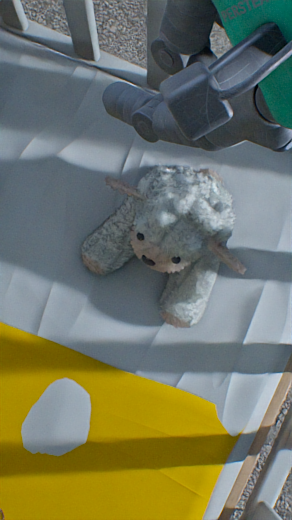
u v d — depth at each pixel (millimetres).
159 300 1092
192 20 461
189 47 476
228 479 1099
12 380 1095
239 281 1108
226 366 1101
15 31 1247
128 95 535
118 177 1116
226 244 1108
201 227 964
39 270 1106
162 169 986
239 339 1104
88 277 1105
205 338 1105
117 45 1509
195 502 1091
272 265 1111
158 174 969
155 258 990
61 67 1125
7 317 1101
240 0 425
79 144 1119
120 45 1509
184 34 469
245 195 1112
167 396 1096
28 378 1095
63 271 1106
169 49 482
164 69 492
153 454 1092
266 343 1105
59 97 1121
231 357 1102
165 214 960
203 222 961
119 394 1095
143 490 1090
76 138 1120
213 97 390
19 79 1122
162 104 523
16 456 1090
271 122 471
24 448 1091
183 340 1104
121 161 1118
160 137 528
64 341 1099
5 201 1112
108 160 1118
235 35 436
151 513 1089
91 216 1113
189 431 1095
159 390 1096
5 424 1092
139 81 1242
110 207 1114
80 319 1101
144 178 985
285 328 1107
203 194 963
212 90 389
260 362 1102
